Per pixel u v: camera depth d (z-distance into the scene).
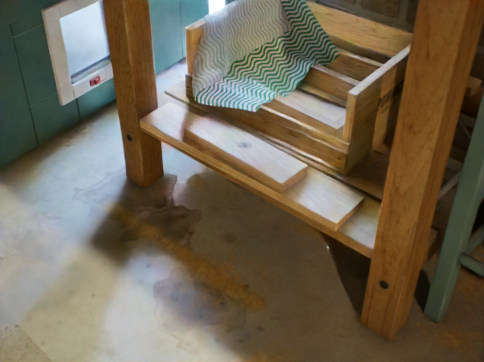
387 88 1.158
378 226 0.987
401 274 1.002
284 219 1.335
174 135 1.239
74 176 1.443
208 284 1.197
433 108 0.823
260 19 1.378
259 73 1.356
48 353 1.082
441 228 1.069
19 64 1.378
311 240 1.288
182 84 1.419
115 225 1.321
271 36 1.402
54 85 1.478
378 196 1.129
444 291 1.083
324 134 1.143
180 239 1.290
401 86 1.208
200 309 1.153
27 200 1.380
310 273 1.220
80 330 1.118
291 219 1.335
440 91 0.805
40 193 1.398
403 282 1.010
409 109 0.848
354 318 1.138
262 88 1.303
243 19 1.339
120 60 1.240
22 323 1.130
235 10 1.321
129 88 1.264
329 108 1.333
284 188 1.106
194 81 1.271
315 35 1.395
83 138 1.555
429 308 1.127
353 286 1.195
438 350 1.088
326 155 1.163
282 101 1.269
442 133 0.849
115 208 1.359
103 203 1.373
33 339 1.104
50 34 1.399
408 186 0.910
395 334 1.105
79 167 1.468
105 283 1.200
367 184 1.154
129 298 1.172
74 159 1.491
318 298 1.173
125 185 1.419
